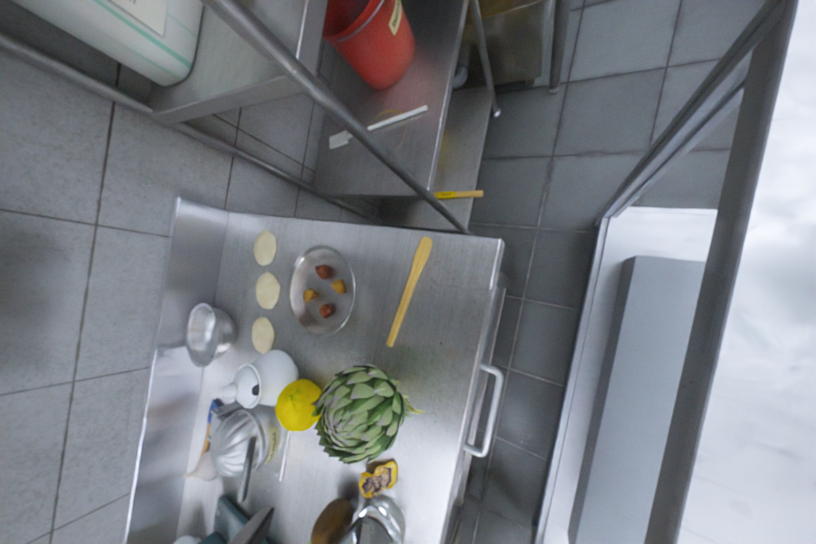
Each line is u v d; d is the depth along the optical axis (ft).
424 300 1.213
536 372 3.276
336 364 1.441
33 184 1.297
